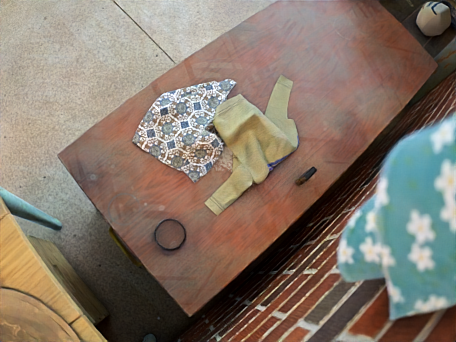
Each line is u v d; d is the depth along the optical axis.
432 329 0.225
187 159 0.818
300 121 0.878
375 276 0.281
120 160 0.802
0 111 1.299
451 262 0.181
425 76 0.977
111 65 1.404
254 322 0.658
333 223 0.889
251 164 0.821
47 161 1.275
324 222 0.995
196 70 0.881
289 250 1.044
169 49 1.452
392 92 0.940
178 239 0.773
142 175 0.799
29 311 0.473
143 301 1.194
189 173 0.810
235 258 0.777
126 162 0.802
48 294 0.490
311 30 0.958
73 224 1.231
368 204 0.279
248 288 1.013
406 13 1.395
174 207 0.790
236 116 0.842
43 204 1.233
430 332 0.223
